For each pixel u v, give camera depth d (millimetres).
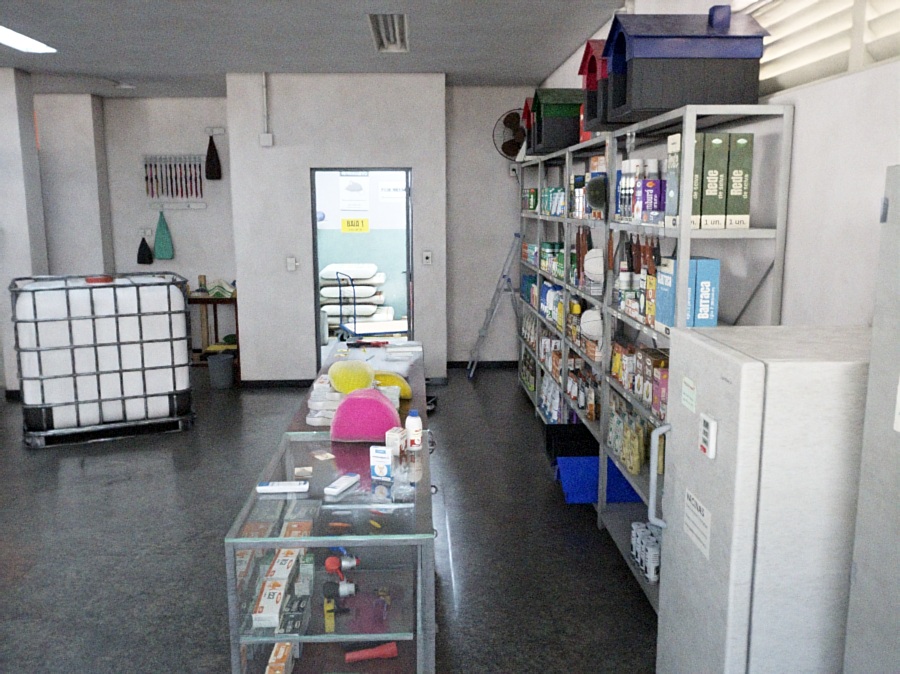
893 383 1637
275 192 7521
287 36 5742
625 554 3863
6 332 7363
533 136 5702
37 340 5775
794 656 2026
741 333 2314
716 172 3062
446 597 3657
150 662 3151
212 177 9039
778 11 3139
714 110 2922
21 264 7265
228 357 7923
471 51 6351
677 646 2402
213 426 6470
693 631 2260
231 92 7354
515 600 3626
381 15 5174
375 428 2881
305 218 7573
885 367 1664
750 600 2012
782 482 1946
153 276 7004
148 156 9088
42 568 3967
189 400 6393
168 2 4752
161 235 9132
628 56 3130
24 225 7208
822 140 2733
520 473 5318
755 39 3088
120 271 9310
